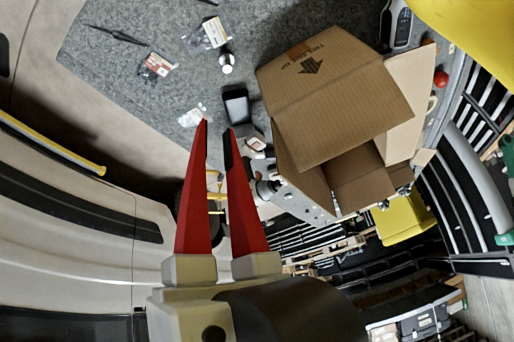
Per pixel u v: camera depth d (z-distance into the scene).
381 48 0.367
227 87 0.423
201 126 0.108
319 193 0.449
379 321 2.115
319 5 0.279
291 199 1.116
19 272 0.385
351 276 4.207
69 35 0.200
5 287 0.284
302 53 0.327
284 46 0.355
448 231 1.948
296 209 1.305
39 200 0.636
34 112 0.847
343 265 4.596
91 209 0.971
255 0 0.263
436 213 2.305
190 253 0.062
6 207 0.429
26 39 0.439
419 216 2.201
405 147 0.453
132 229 1.217
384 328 1.881
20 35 0.396
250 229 0.087
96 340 0.584
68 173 0.912
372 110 0.239
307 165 0.282
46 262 0.553
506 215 0.490
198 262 0.060
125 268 1.029
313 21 0.310
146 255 1.247
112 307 0.801
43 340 0.725
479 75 0.764
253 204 0.098
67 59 0.235
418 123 0.356
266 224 4.473
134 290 1.009
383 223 2.729
